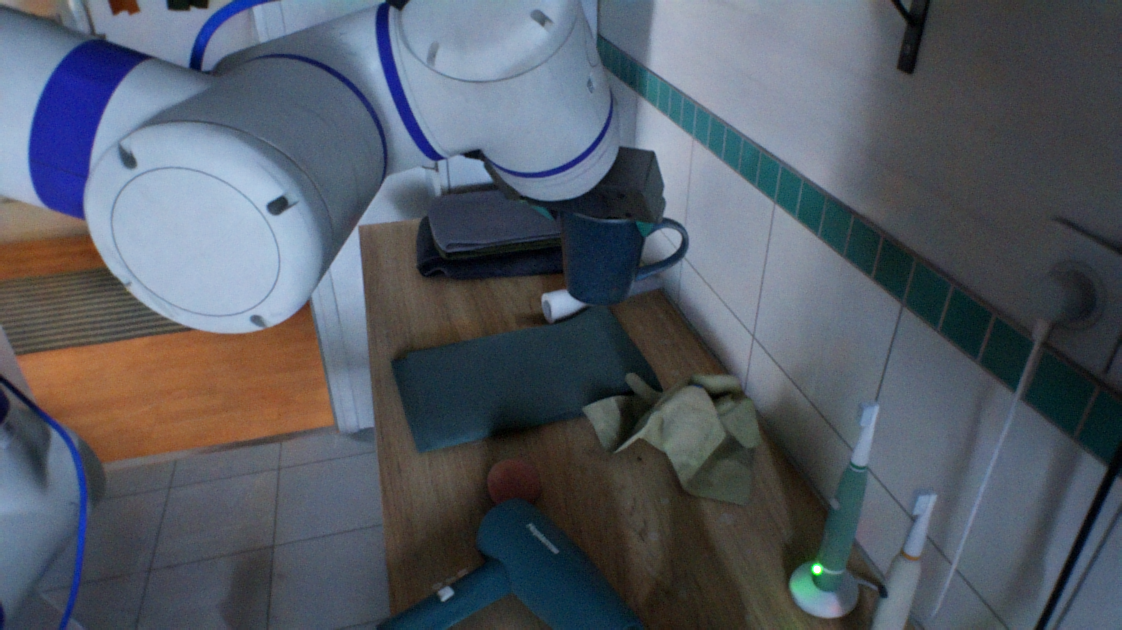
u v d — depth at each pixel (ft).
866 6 2.377
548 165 1.622
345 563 6.335
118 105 1.071
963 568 2.262
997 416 2.049
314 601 6.016
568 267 2.338
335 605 5.984
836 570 2.477
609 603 2.305
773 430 3.319
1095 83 1.673
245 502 6.923
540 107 1.434
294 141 1.072
